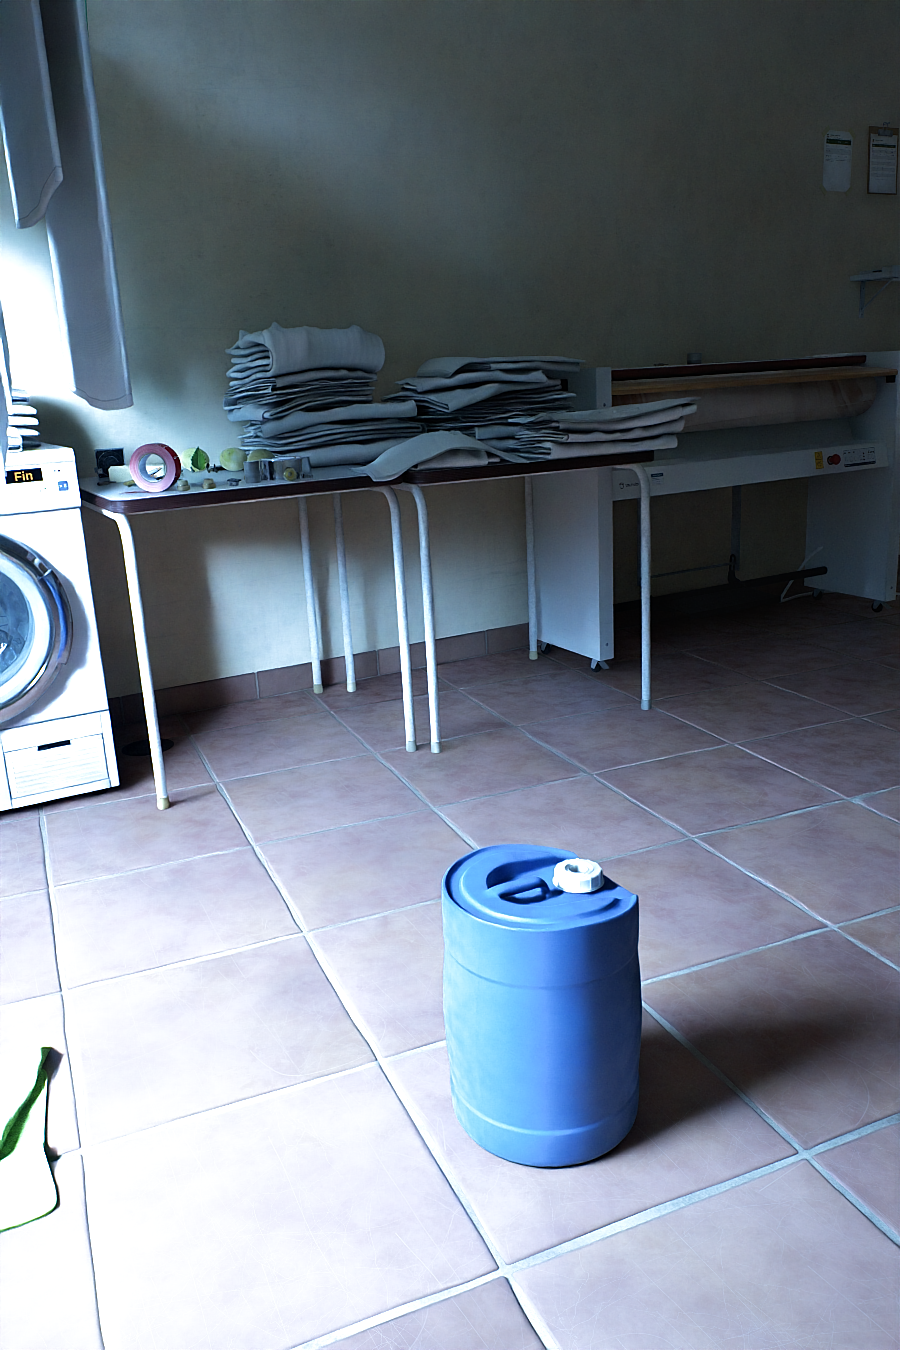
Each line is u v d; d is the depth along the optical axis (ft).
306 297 10.474
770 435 12.548
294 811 8.211
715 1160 4.426
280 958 6.146
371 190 10.553
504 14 10.814
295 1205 4.307
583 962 4.160
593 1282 3.873
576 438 8.953
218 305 10.090
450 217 11.010
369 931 6.387
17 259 9.202
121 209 9.509
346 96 10.238
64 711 8.385
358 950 6.183
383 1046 5.292
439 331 11.226
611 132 11.689
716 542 13.696
